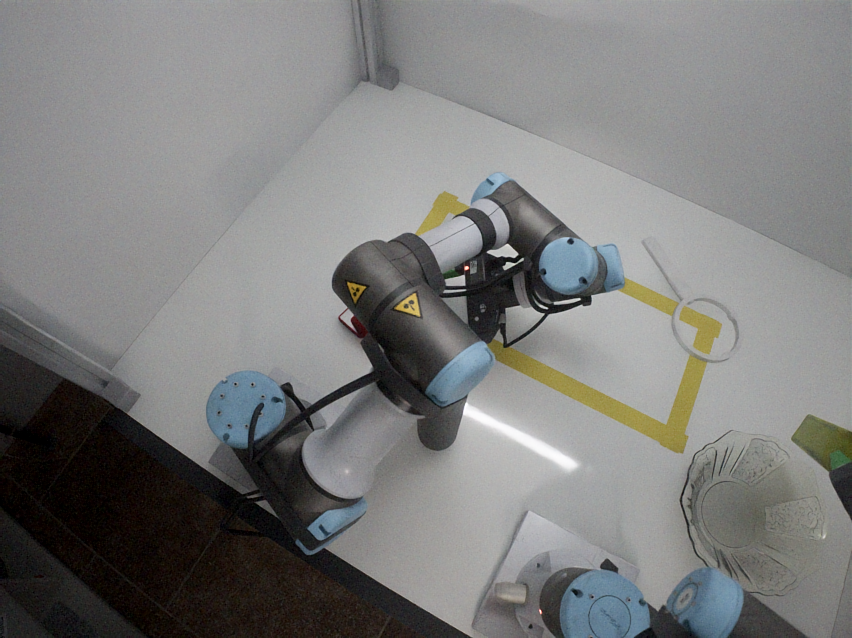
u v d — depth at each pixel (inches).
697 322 33.34
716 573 12.62
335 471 19.75
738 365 32.02
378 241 19.25
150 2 22.25
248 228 36.34
